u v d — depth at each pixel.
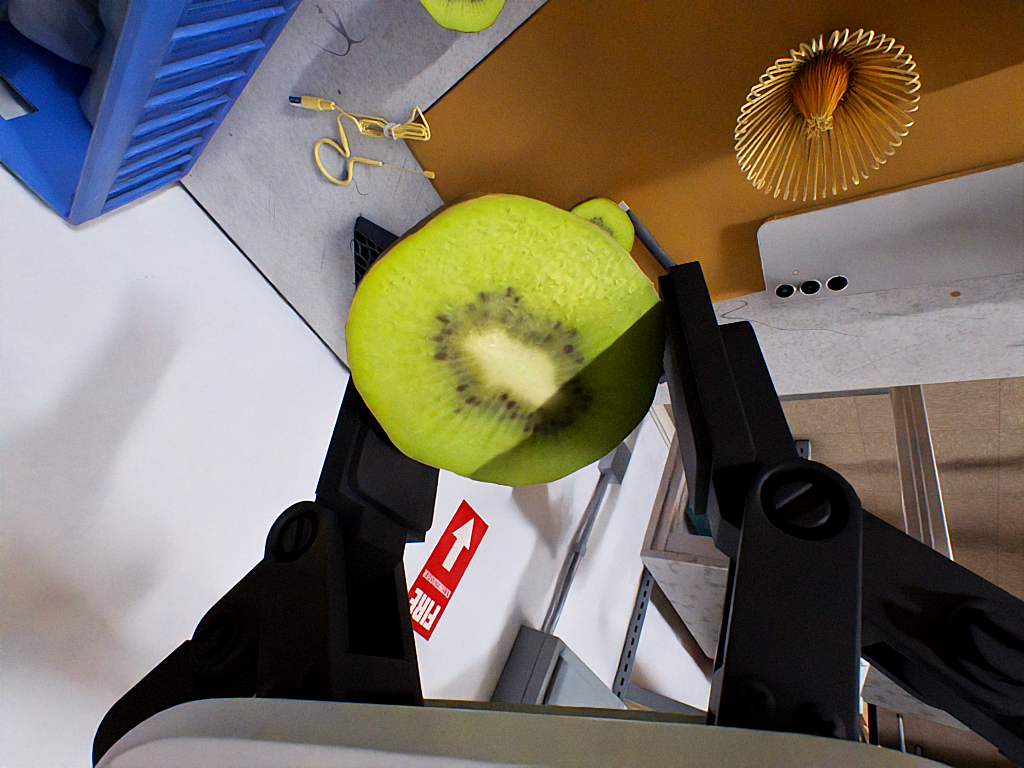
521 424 0.085
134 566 0.534
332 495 0.077
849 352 0.359
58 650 0.481
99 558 0.512
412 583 0.822
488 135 0.364
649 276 0.389
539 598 1.088
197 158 0.522
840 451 1.529
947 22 0.222
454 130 0.374
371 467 0.082
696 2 0.256
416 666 0.083
